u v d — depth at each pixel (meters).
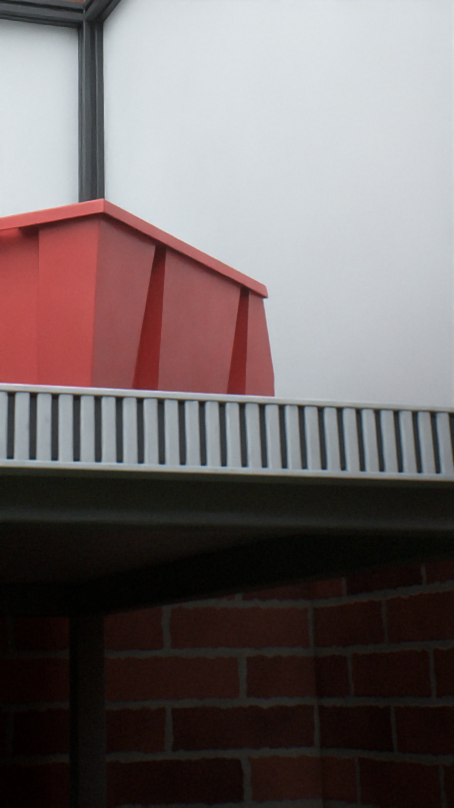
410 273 1.242
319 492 0.890
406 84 1.288
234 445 0.842
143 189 1.917
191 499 0.863
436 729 1.766
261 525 0.871
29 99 2.123
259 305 1.261
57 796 1.907
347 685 1.983
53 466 0.803
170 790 1.954
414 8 1.290
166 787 1.954
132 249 1.079
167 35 1.899
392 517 0.899
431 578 1.816
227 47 1.697
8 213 2.045
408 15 1.299
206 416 0.844
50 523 0.836
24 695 1.942
